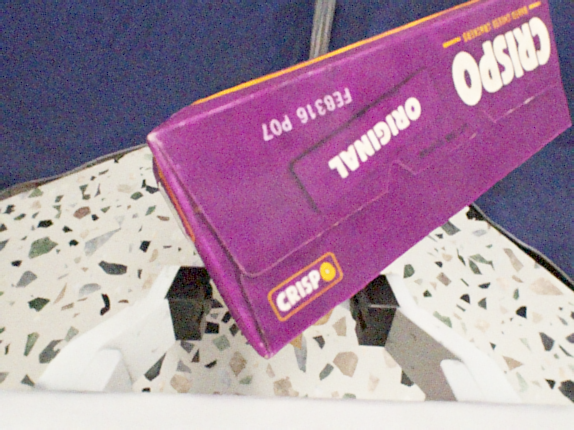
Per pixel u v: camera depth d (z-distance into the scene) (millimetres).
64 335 385
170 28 477
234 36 548
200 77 569
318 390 360
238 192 67
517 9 106
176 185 63
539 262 844
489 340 401
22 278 426
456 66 94
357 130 79
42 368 362
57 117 472
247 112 68
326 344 390
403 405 51
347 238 80
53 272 433
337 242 79
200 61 546
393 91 84
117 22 425
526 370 381
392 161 85
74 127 499
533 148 113
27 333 384
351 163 79
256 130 68
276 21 565
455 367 66
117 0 408
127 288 424
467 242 490
